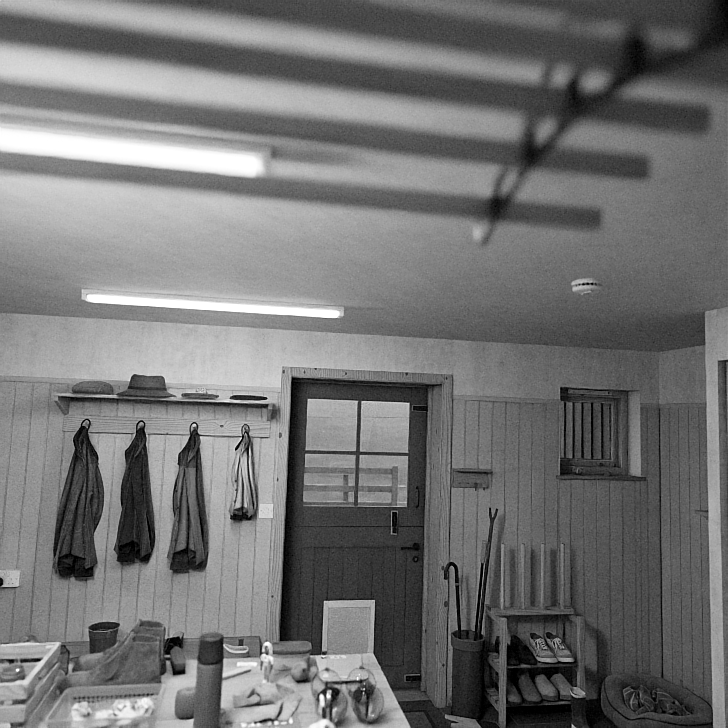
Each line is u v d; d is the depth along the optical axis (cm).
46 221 178.9
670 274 214.7
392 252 198.6
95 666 207.1
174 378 374.0
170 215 169.1
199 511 363.8
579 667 373.7
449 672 388.9
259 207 159.9
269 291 268.9
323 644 400.7
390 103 104.8
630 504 421.0
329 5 41.1
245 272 234.3
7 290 288.9
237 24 85.1
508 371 413.2
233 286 261.0
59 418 360.6
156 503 366.1
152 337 373.7
